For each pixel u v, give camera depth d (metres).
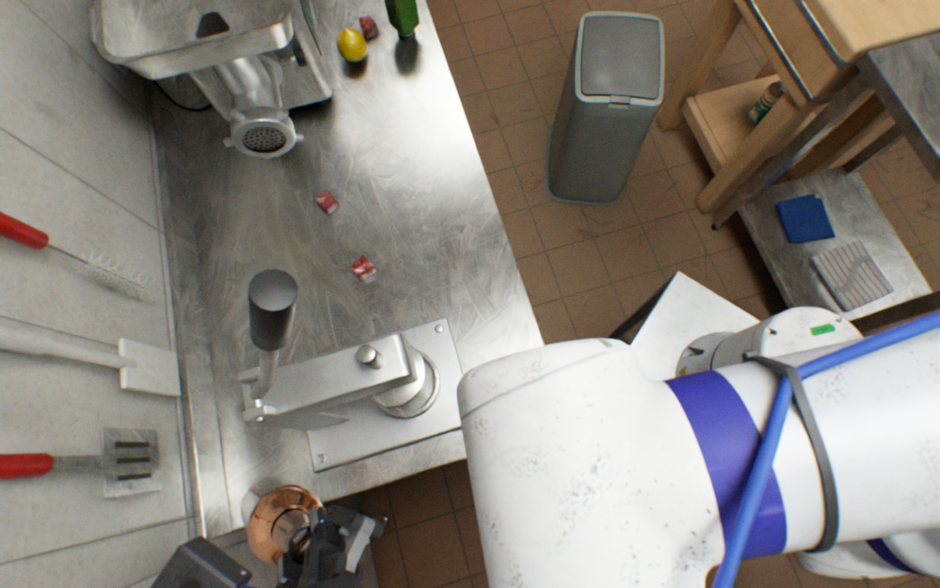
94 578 0.554
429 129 1.056
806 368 0.212
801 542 0.207
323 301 0.941
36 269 0.598
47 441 0.545
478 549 1.606
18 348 0.496
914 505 0.196
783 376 0.223
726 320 0.996
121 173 0.831
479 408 0.236
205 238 0.989
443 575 1.585
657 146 2.061
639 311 1.262
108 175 0.793
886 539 0.566
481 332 0.914
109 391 0.659
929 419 0.196
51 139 0.688
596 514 0.202
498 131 2.104
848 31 1.134
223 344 0.920
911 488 0.194
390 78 1.101
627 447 0.215
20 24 0.692
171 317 0.855
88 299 0.670
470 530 1.624
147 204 0.882
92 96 0.812
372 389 0.638
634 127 1.535
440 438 0.857
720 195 1.809
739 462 0.204
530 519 0.209
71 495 0.556
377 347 0.636
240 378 0.598
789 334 0.699
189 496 0.763
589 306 1.852
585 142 1.629
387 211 0.998
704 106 1.856
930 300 1.138
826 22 1.168
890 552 0.570
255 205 1.009
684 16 2.273
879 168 2.003
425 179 1.018
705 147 1.836
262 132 0.846
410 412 0.822
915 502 0.196
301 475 0.844
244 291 0.951
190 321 0.878
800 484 0.199
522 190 2.013
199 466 0.780
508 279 0.945
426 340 0.890
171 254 0.892
